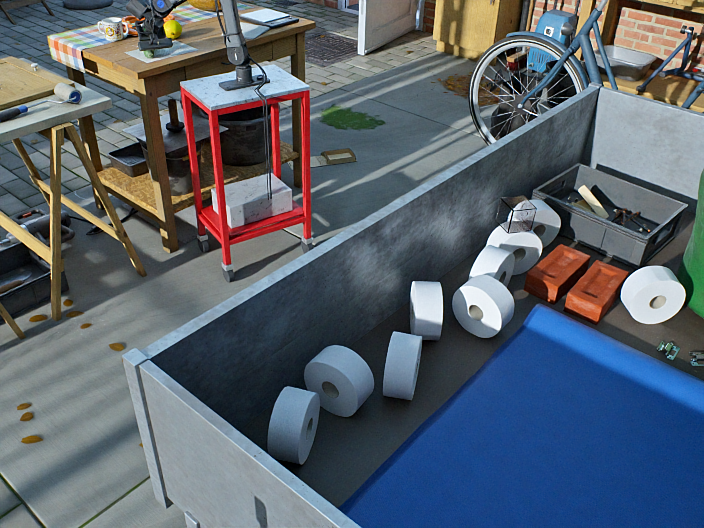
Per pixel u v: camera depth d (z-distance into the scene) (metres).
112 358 2.424
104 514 1.902
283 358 1.531
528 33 3.332
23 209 3.260
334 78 4.852
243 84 2.524
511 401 1.589
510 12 5.017
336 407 1.534
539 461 1.447
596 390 1.626
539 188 2.222
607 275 1.937
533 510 1.347
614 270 1.943
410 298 1.817
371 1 5.087
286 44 3.022
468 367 1.690
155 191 2.823
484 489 1.385
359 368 1.489
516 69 5.044
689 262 1.873
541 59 4.921
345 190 3.489
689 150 2.280
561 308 1.895
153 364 1.189
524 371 1.672
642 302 1.802
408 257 1.798
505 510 1.345
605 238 2.094
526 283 1.939
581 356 1.715
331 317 1.620
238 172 3.196
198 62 2.691
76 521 1.880
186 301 2.705
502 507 1.351
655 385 1.629
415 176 3.637
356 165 3.725
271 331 1.453
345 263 1.572
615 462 1.449
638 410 1.575
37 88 2.430
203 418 1.091
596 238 2.118
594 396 1.609
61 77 2.527
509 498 1.369
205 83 2.551
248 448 1.043
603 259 2.102
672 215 2.101
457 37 5.191
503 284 1.908
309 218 2.888
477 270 1.837
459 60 5.252
